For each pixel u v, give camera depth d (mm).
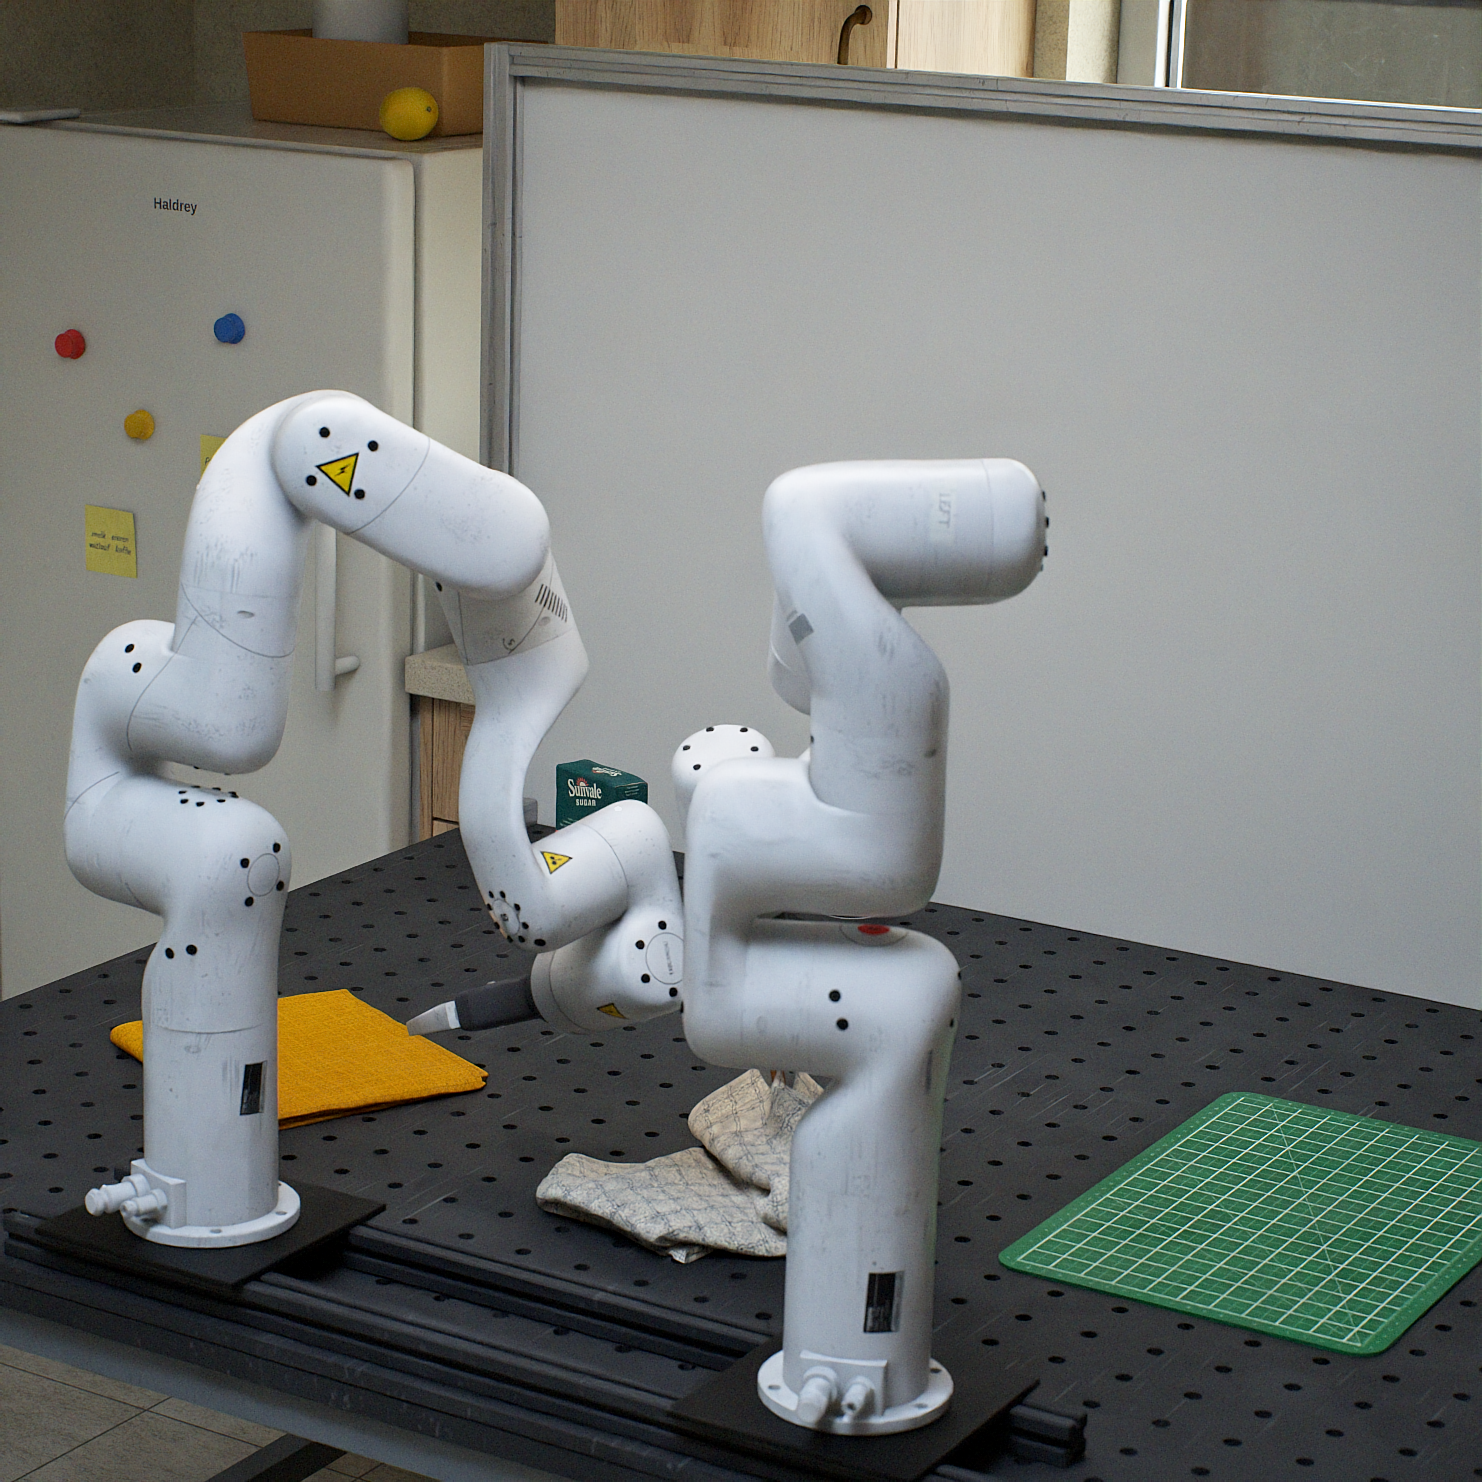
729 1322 2438
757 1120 2709
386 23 4102
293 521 2480
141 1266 2518
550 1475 2362
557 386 3602
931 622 3435
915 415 3399
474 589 2417
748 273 3461
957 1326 2515
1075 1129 2901
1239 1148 2862
